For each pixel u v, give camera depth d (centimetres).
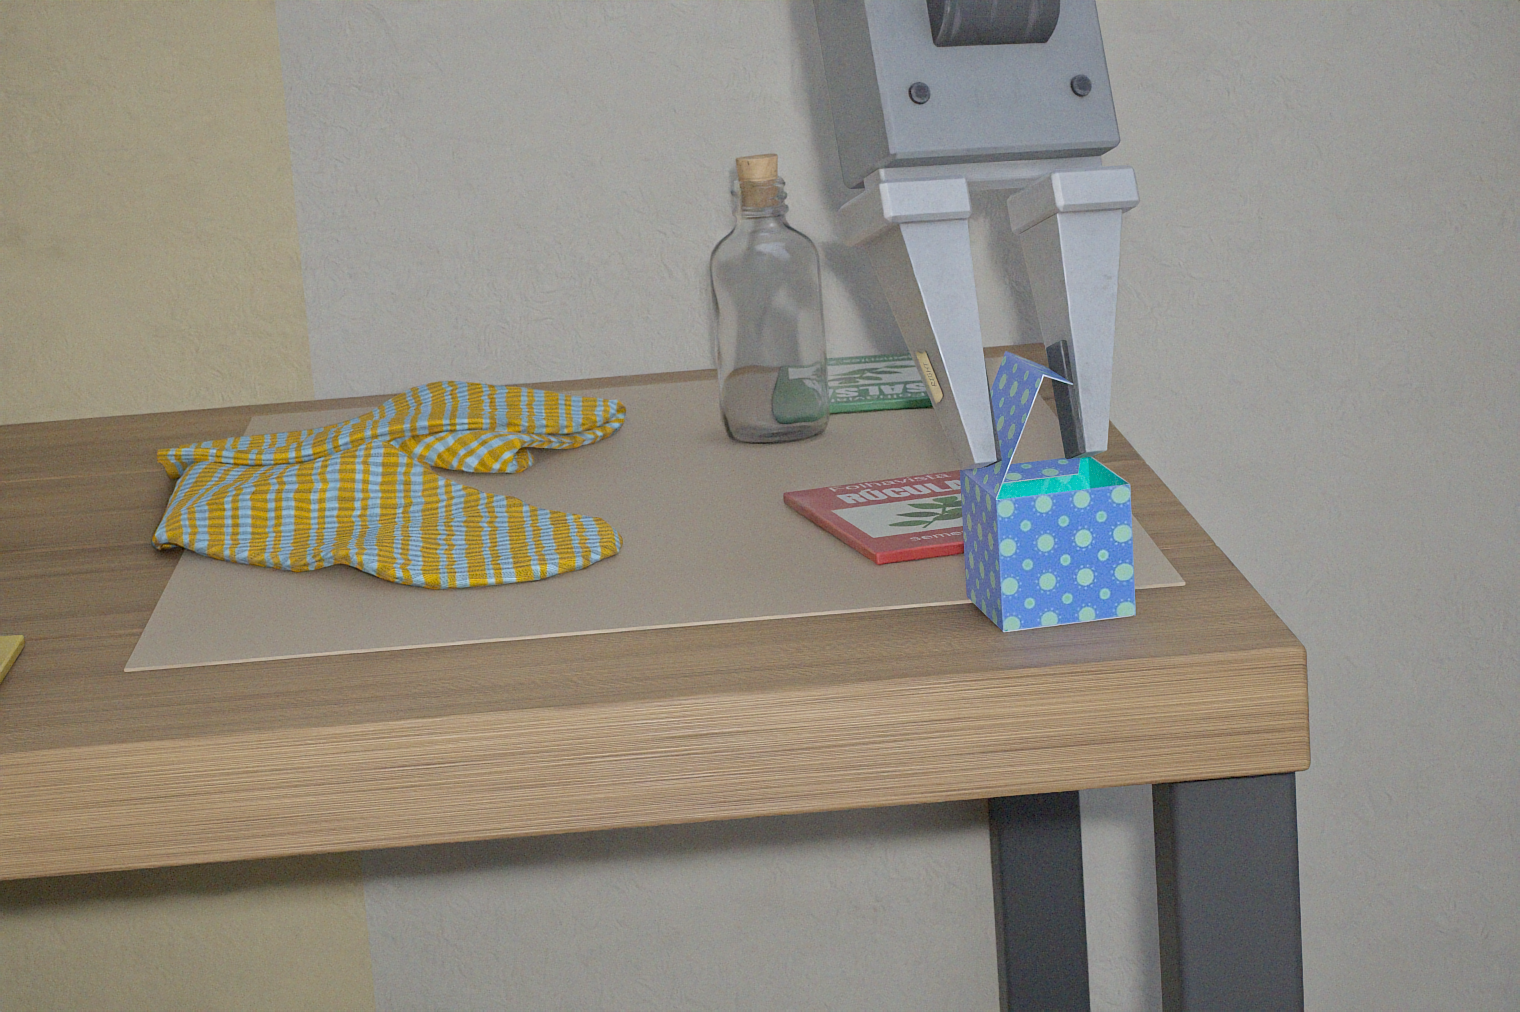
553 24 134.2
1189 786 90.8
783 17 134.6
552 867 141.5
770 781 88.1
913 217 90.3
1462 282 138.3
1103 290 92.8
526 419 119.5
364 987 142.2
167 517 110.4
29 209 134.6
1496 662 141.8
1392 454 139.7
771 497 110.5
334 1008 142.3
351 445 117.7
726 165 135.7
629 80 134.8
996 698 88.0
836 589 97.4
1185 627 90.8
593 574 101.5
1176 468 139.3
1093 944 143.5
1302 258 137.7
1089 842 142.5
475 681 90.6
